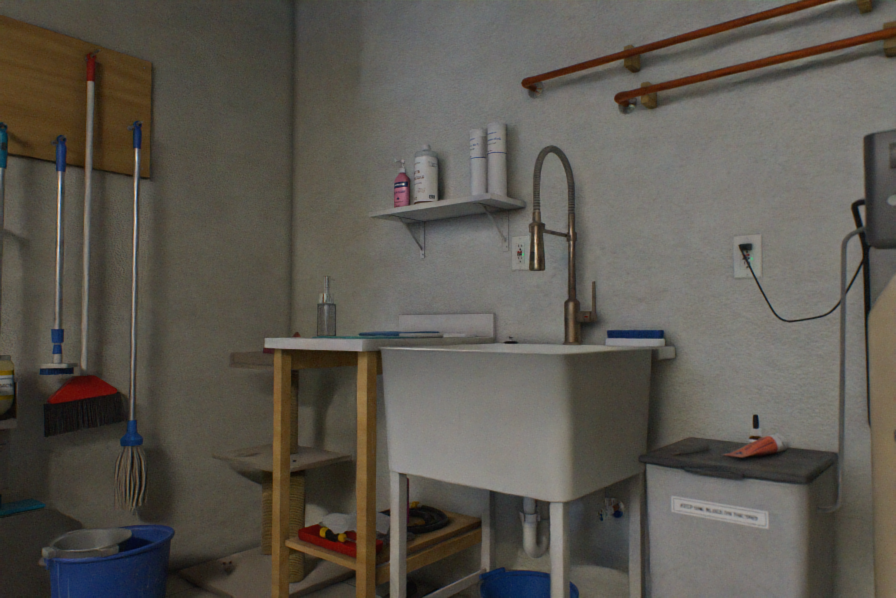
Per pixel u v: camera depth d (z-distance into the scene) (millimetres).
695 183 1832
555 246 2108
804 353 1645
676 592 1460
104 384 2259
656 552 1492
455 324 2339
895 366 1241
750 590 1363
